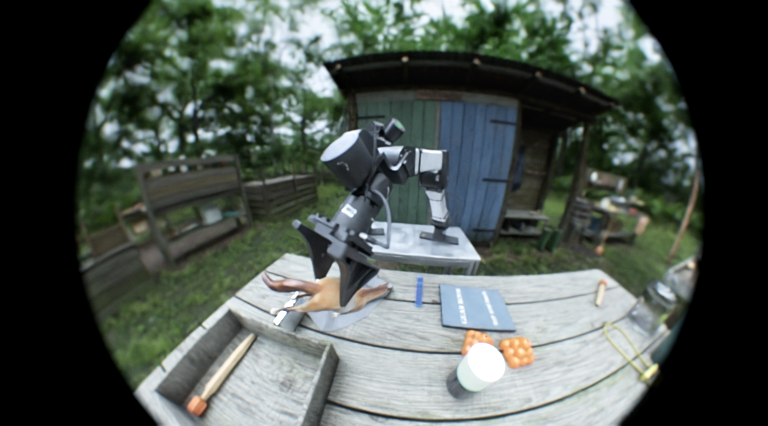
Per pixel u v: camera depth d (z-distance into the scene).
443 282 0.482
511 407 0.134
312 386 0.150
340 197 4.599
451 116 1.428
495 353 0.158
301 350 0.250
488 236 1.808
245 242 1.869
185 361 0.108
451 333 0.309
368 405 0.172
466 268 0.592
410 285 0.474
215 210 1.742
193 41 2.477
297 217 2.937
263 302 0.360
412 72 1.314
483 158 1.514
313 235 0.200
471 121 1.408
